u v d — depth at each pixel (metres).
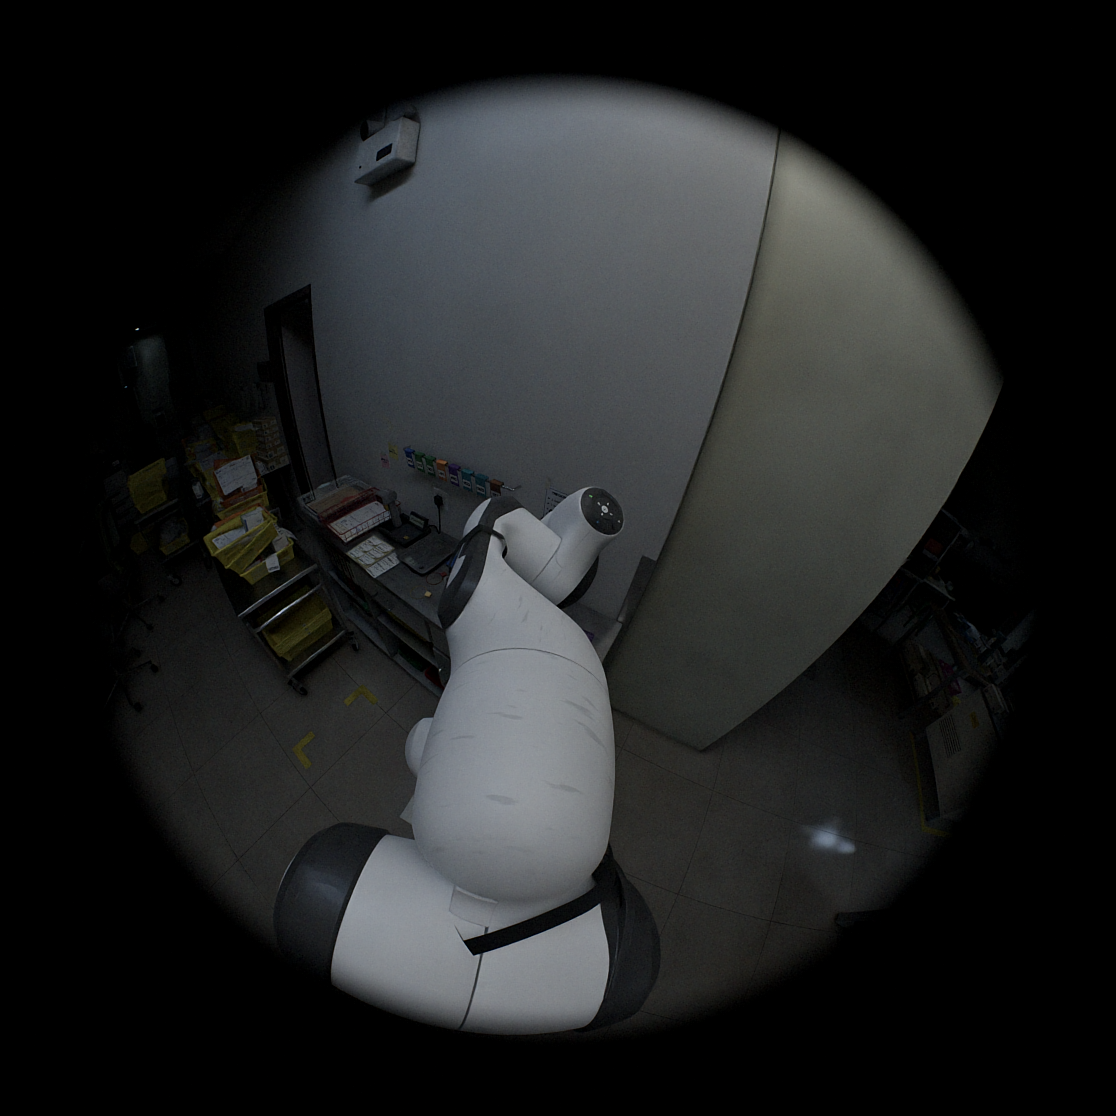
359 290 0.874
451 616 0.222
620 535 0.911
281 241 0.892
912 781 1.173
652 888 0.963
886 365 0.426
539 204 0.489
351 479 1.620
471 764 0.106
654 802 1.310
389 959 0.058
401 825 1.072
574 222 0.492
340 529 1.256
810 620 0.864
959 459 0.392
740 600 0.982
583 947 0.080
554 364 0.733
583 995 0.062
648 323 0.571
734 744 1.574
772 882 0.908
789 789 1.319
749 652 1.060
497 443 0.962
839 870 0.862
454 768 0.106
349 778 1.176
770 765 1.453
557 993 0.061
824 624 0.839
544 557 0.385
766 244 0.431
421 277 0.742
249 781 0.968
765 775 1.405
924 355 0.349
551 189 0.454
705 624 1.109
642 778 1.412
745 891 0.898
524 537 0.379
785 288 0.473
